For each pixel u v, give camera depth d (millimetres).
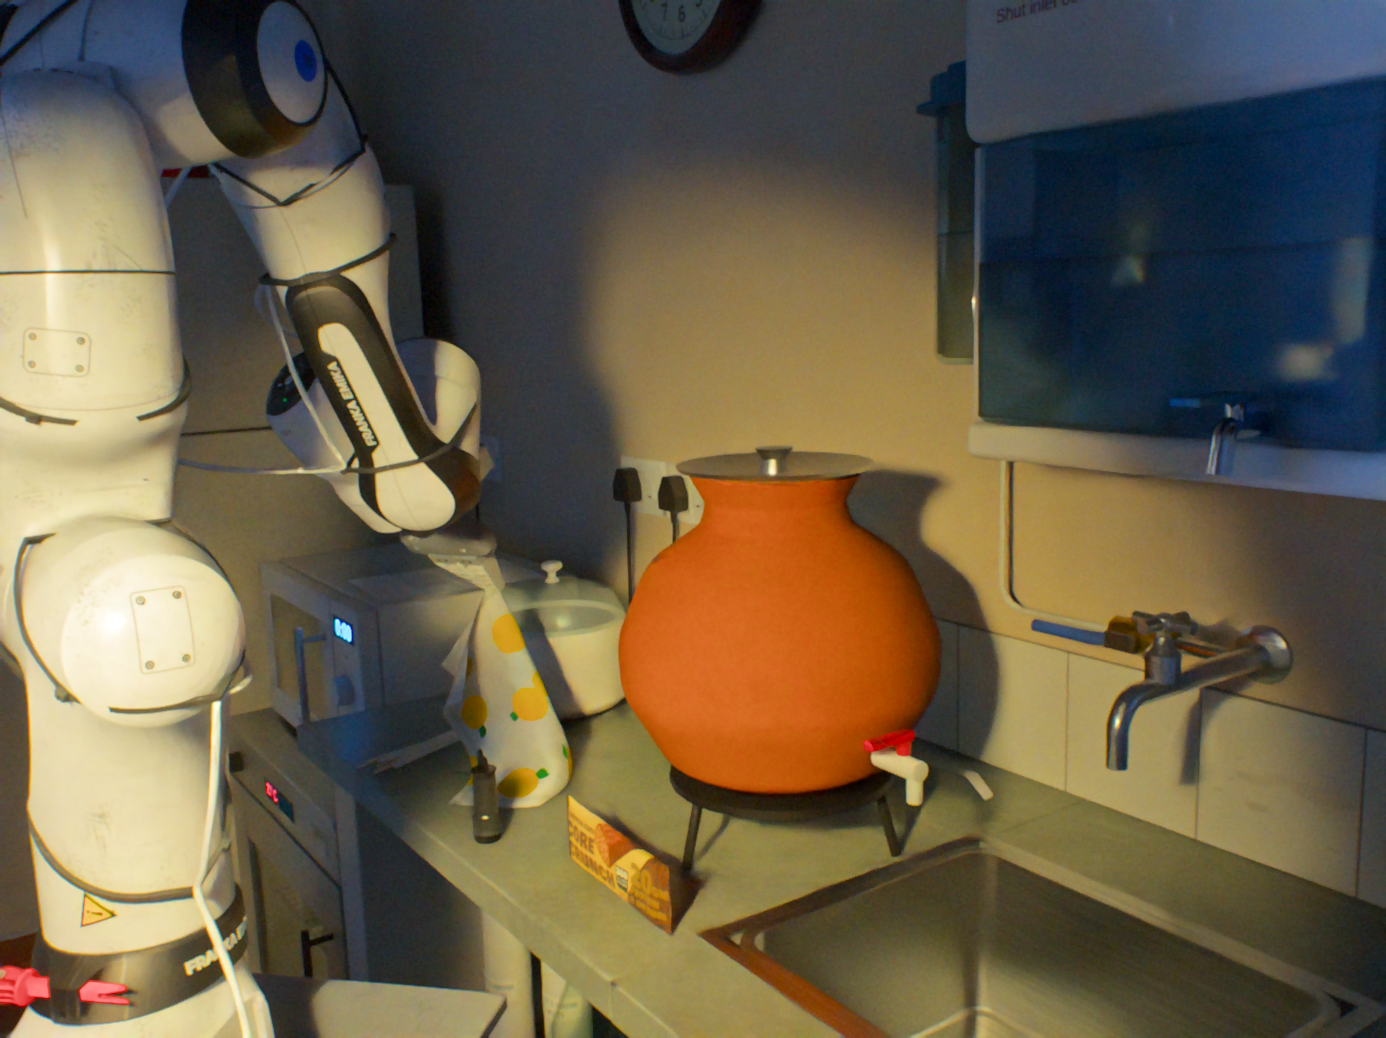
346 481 1128
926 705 1103
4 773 2584
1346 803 1039
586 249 1953
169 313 716
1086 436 958
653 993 936
